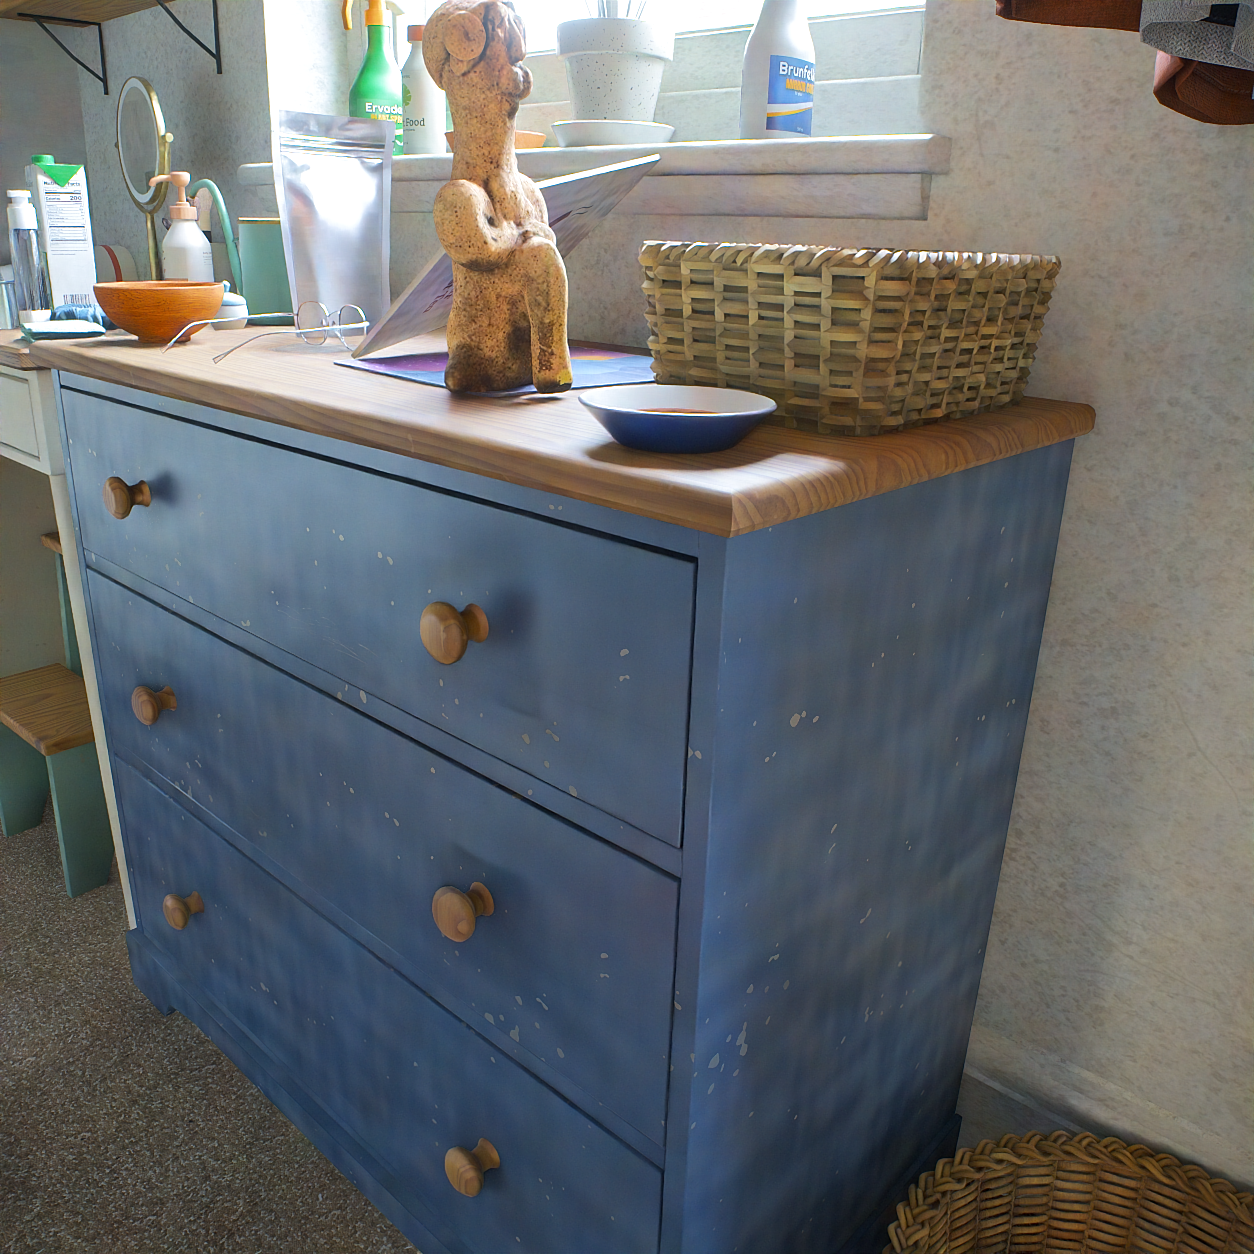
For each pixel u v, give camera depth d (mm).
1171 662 826
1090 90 767
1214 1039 871
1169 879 867
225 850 1015
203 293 1002
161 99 1668
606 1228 723
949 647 733
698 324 659
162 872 1152
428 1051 834
